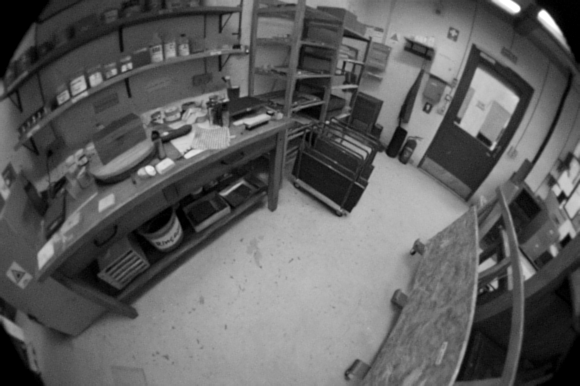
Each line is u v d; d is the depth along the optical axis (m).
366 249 1.526
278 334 1.011
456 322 0.515
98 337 0.624
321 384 0.795
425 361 0.490
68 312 0.453
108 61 0.488
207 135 0.853
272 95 1.553
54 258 0.283
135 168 0.625
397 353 0.693
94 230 0.436
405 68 1.948
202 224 1.208
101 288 0.788
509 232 0.515
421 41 1.467
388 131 2.691
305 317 1.107
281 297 1.187
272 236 1.513
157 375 0.638
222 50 0.874
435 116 2.038
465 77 1.429
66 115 0.429
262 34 1.143
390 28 1.696
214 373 0.765
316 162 1.633
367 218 1.769
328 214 1.745
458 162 2.122
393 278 1.351
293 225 1.613
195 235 1.198
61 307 0.401
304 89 1.988
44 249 0.266
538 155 0.939
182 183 0.772
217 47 0.896
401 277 1.360
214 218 1.272
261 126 0.981
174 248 1.093
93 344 0.561
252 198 1.497
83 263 0.448
